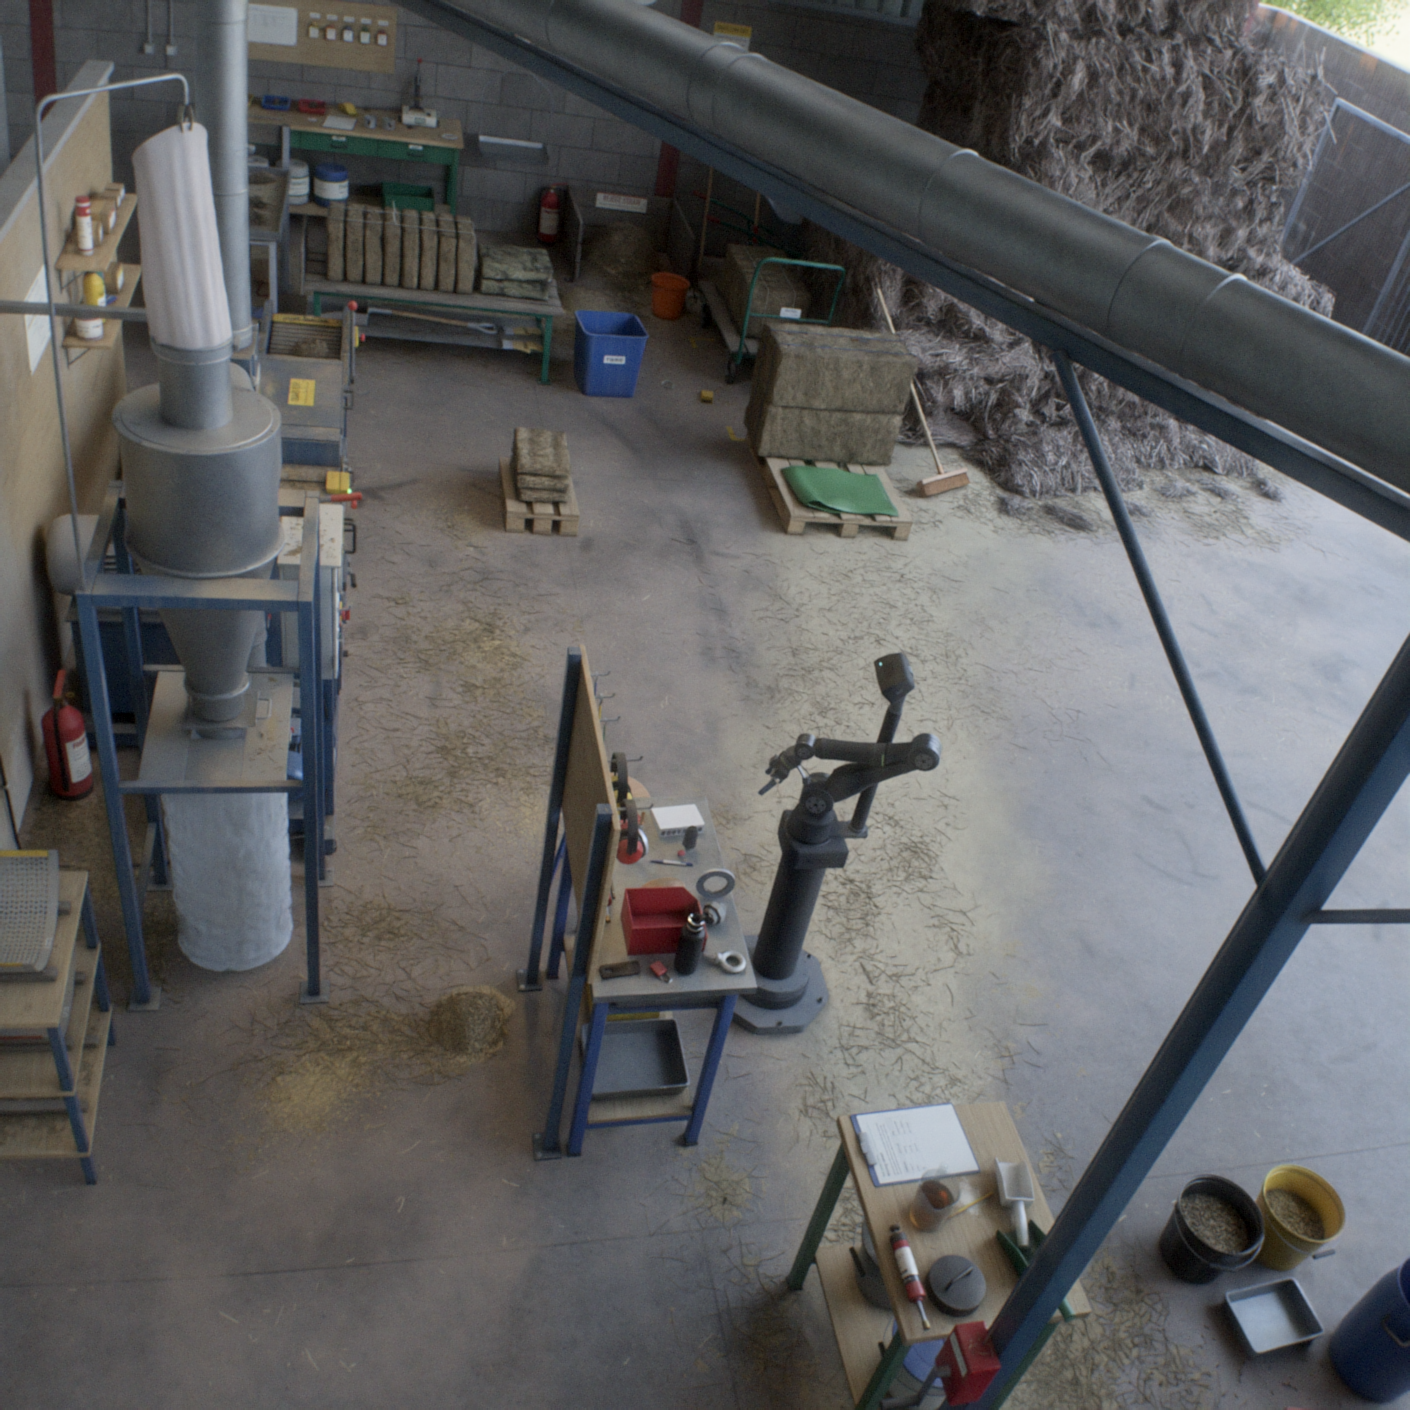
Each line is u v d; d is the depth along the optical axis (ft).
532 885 17.173
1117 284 6.035
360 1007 15.169
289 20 31.039
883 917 17.999
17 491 15.444
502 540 23.569
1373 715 5.883
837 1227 14.162
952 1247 11.189
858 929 17.705
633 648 21.774
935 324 29.754
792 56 34.431
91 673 11.769
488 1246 13.233
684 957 12.668
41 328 16.257
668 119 8.067
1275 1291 14.590
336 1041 14.743
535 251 28.381
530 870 17.375
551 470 23.505
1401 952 19.633
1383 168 39.739
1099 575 27.087
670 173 35.645
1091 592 26.453
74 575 16.276
